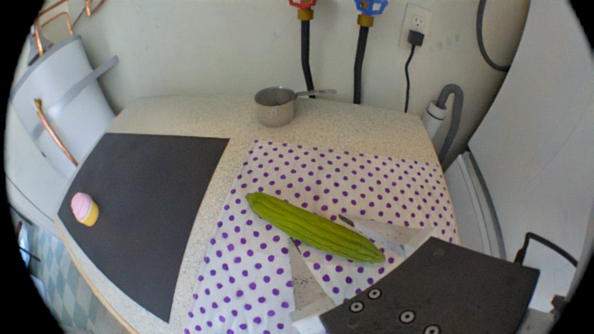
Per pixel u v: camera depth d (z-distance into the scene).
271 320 0.140
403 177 0.275
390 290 0.070
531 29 0.092
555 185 0.086
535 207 0.123
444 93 0.359
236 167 0.284
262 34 0.386
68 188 0.194
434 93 0.417
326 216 0.232
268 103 0.383
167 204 0.226
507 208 0.192
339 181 0.270
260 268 0.183
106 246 0.150
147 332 0.087
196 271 0.169
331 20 0.342
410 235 0.118
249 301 0.154
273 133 0.340
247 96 0.434
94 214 0.171
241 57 0.440
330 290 0.167
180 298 0.139
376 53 0.381
